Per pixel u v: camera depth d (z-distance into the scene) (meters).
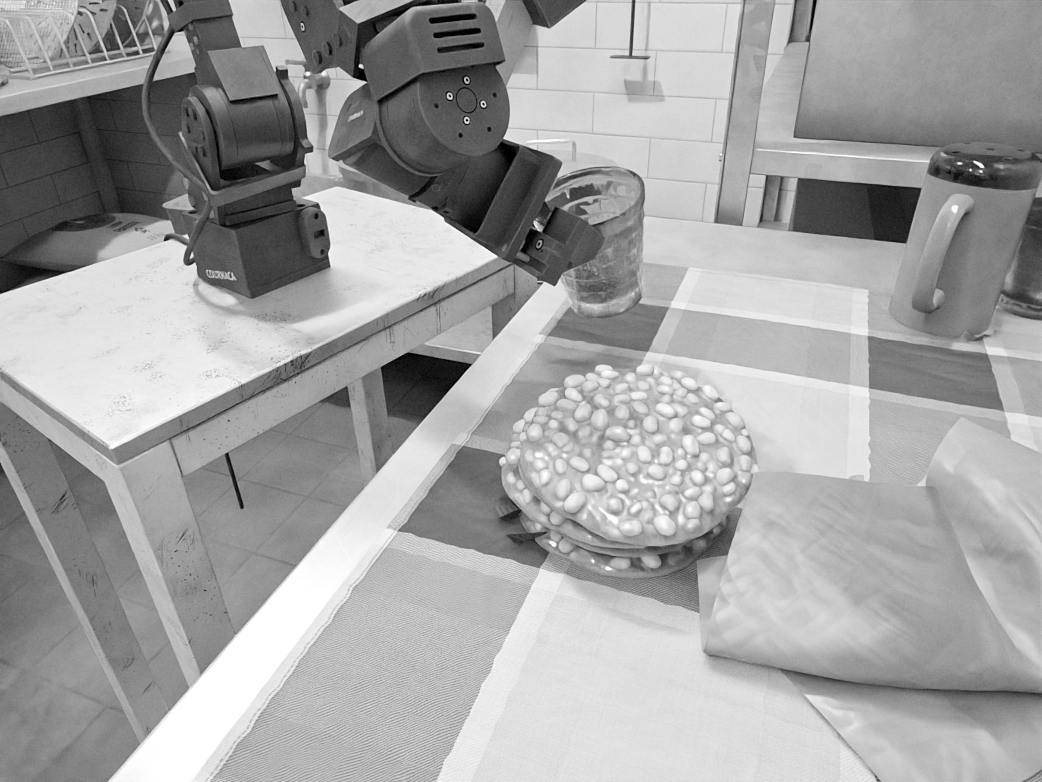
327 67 0.430
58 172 2.422
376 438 1.147
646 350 0.614
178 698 1.311
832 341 0.621
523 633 0.371
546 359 0.605
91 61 2.042
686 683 0.345
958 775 0.300
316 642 0.369
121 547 1.638
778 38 1.625
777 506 0.365
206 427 0.548
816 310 0.671
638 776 0.307
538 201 0.454
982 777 0.300
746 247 0.807
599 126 1.866
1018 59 0.774
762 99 1.085
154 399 0.540
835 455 0.489
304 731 0.328
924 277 0.577
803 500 0.354
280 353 0.595
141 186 2.550
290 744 0.323
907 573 0.314
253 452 1.928
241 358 0.590
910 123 0.838
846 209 1.115
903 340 0.620
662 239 0.833
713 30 1.663
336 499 1.762
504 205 0.457
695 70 1.719
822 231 1.039
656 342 0.626
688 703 0.336
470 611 0.383
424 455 0.500
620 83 1.795
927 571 0.311
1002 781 0.300
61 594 1.525
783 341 0.622
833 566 0.340
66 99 1.759
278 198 0.681
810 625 0.335
